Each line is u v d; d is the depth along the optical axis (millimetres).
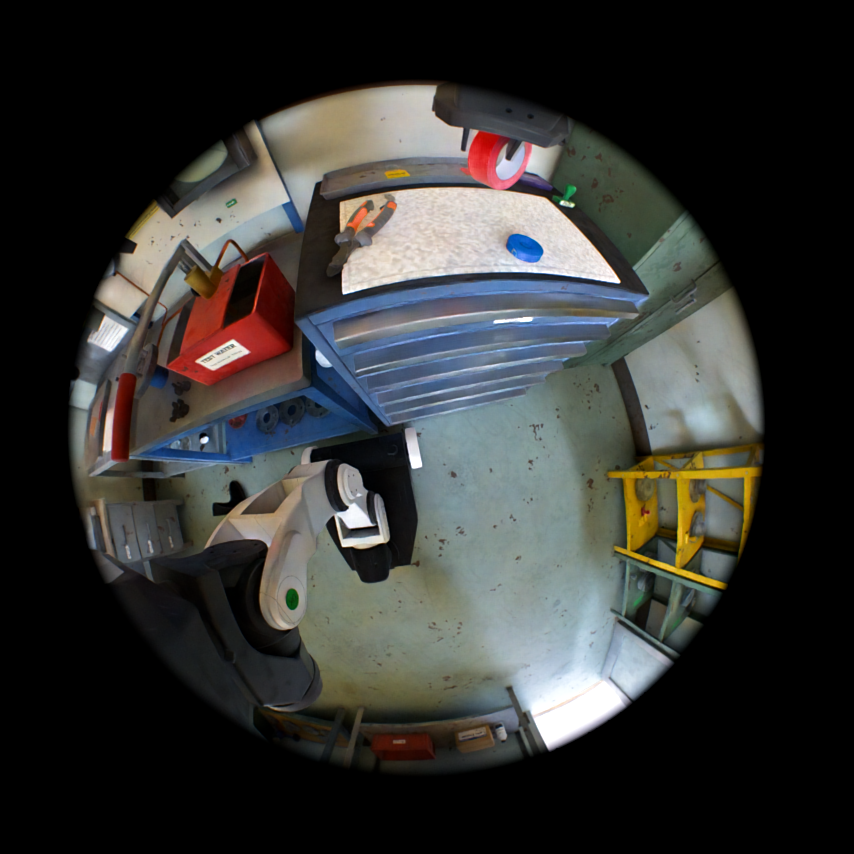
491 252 249
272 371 423
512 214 273
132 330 391
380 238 256
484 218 267
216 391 421
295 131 161
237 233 385
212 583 117
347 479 510
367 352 377
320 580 1038
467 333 380
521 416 1176
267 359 424
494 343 377
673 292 347
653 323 585
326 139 215
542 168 325
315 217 285
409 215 268
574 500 1088
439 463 1143
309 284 249
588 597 962
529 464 1132
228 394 418
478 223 263
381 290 242
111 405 363
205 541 1059
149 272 262
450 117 61
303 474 465
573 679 793
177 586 98
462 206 275
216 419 426
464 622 981
